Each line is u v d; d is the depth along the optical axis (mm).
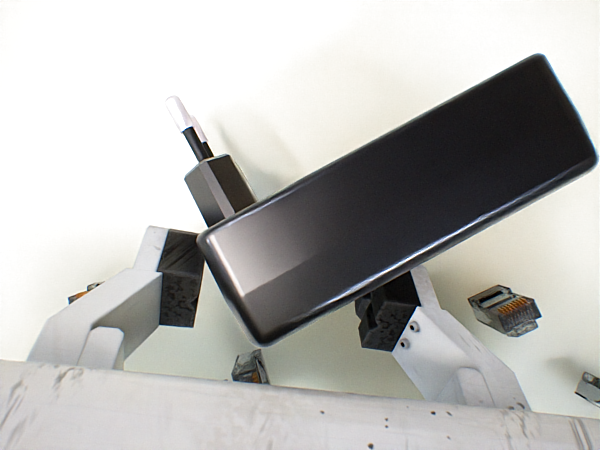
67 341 83
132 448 64
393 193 97
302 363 155
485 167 97
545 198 158
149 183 153
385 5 156
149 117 153
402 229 97
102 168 153
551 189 99
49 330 84
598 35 158
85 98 153
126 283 97
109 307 91
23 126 152
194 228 154
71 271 153
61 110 152
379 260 97
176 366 154
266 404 74
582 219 158
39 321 152
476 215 97
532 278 158
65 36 152
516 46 157
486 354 103
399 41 156
